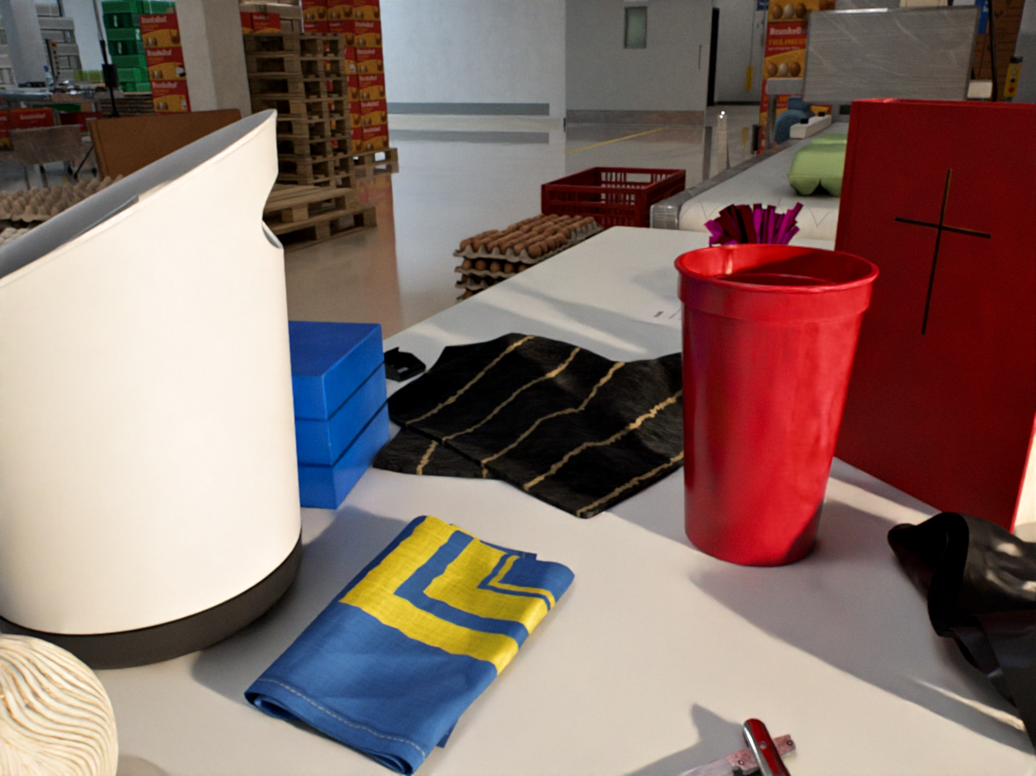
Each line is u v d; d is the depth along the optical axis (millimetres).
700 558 437
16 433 312
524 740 322
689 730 326
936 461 474
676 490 506
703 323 395
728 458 410
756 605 399
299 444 476
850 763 309
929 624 383
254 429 360
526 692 347
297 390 464
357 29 9281
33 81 11693
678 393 606
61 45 16845
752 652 367
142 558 341
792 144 2175
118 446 320
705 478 424
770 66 4463
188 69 5968
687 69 14021
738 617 391
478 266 2660
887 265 481
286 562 401
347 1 9158
